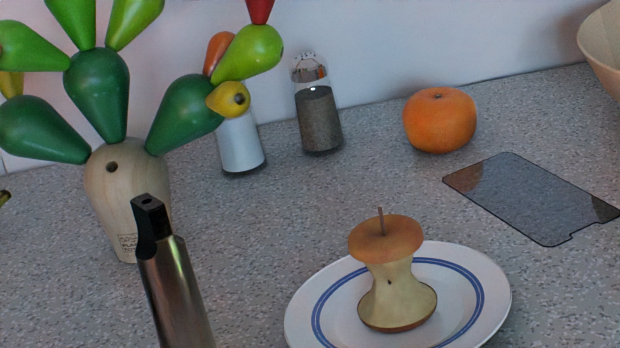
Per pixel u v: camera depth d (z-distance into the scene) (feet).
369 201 2.435
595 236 2.130
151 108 2.993
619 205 2.237
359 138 2.801
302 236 2.320
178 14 2.902
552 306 1.915
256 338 1.962
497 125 2.745
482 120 2.792
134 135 3.016
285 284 2.134
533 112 2.791
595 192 2.310
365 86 3.073
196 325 1.333
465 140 2.612
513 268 2.060
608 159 2.455
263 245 2.308
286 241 2.309
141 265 1.292
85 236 2.485
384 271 1.852
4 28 2.036
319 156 2.727
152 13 2.245
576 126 2.662
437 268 2.047
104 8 2.863
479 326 1.824
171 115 2.182
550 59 3.136
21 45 2.042
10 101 2.217
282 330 1.974
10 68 2.057
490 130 2.720
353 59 3.035
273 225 2.392
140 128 3.011
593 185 2.342
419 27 3.030
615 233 2.129
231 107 2.084
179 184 2.692
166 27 2.911
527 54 3.117
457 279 2.003
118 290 2.214
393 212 2.364
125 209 2.231
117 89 2.185
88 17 2.154
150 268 1.286
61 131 2.235
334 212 2.408
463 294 1.962
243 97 2.104
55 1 2.111
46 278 2.314
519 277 2.026
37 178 2.875
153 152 2.253
